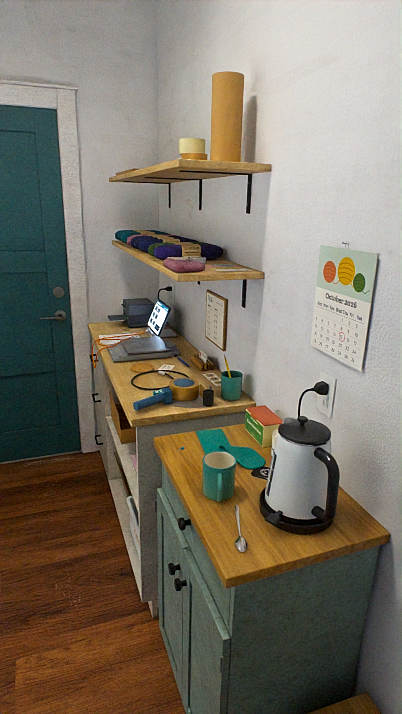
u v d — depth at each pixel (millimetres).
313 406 1289
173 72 2191
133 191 2595
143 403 1527
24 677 1566
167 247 1677
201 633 1147
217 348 1967
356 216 1044
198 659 1199
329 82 1090
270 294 1470
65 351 2750
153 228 2699
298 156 1245
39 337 2686
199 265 1453
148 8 2335
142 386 1758
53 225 2507
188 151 1593
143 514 1636
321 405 1241
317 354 1247
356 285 1054
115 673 1589
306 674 1103
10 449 2823
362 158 1007
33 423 2838
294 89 1233
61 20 2224
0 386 2697
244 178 1571
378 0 917
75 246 2562
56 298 2635
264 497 1099
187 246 1703
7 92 2232
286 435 1001
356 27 984
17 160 2363
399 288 939
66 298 2654
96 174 2500
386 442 1018
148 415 1521
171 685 1554
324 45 1094
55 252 2554
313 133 1170
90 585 1955
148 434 1540
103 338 2319
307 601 1016
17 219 2450
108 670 1599
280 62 1286
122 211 2608
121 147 2500
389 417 1002
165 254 1677
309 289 1255
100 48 2318
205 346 2112
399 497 994
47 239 2519
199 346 2194
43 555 2113
